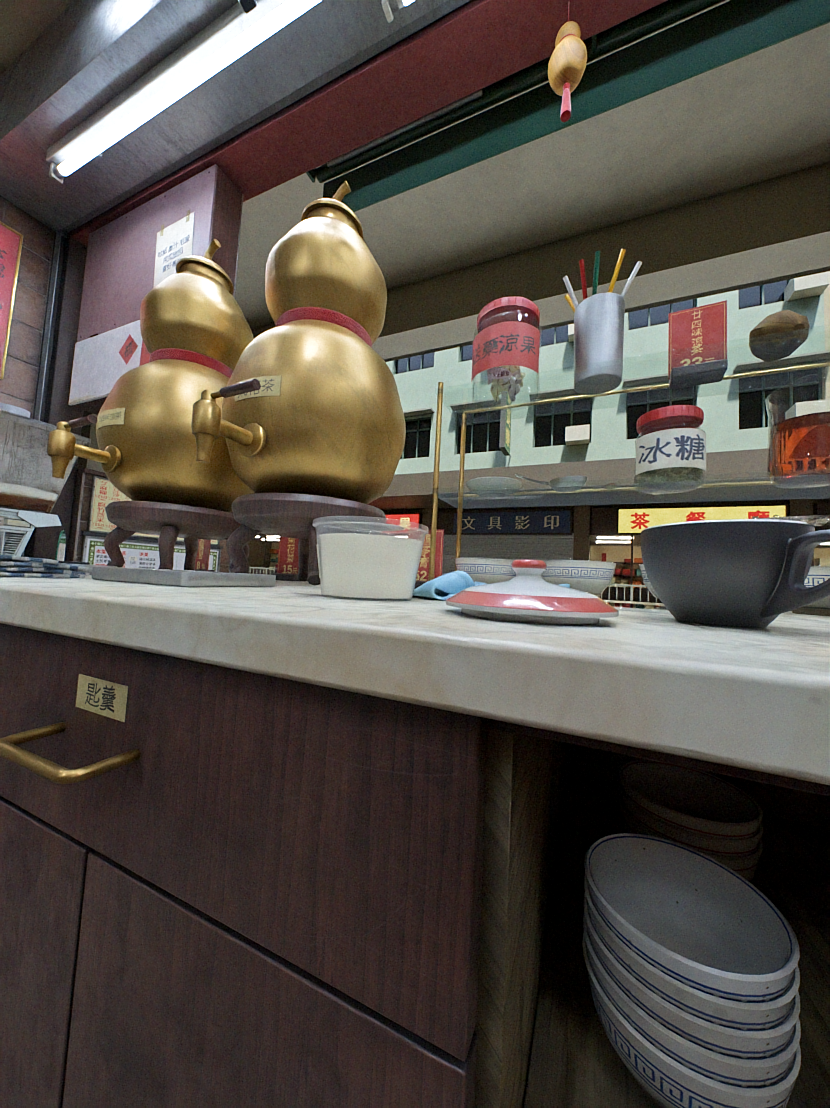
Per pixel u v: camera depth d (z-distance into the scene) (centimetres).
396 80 108.8
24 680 31.9
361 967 17.9
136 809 25.1
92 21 109.6
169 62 105.1
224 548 234.3
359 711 19.1
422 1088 16.4
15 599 28.9
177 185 139.6
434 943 16.7
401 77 108.1
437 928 16.7
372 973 17.7
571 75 89.8
